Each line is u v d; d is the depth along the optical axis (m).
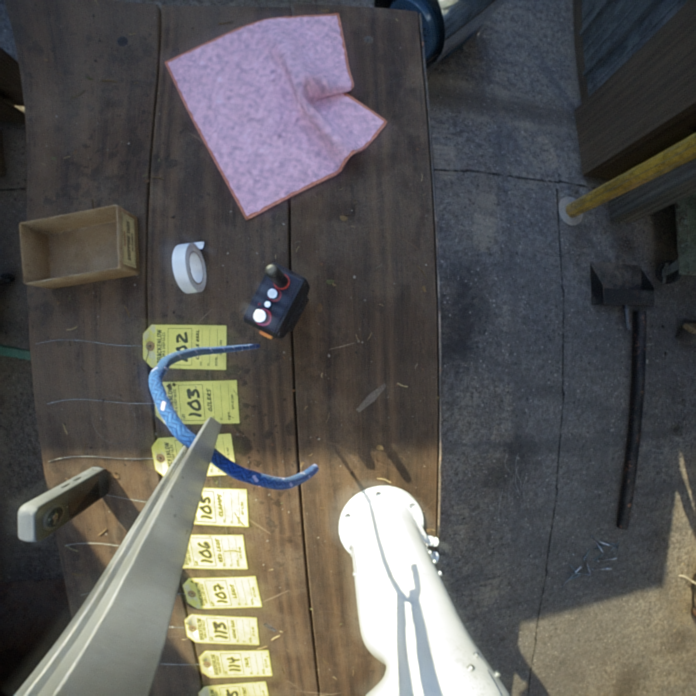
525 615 1.407
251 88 0.376
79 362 0.376
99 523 0.388
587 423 1.376
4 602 1.152
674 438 1.444
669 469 1.452
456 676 0.158
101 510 0.388
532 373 1.333
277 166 0.385
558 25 1.270
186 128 0.375
